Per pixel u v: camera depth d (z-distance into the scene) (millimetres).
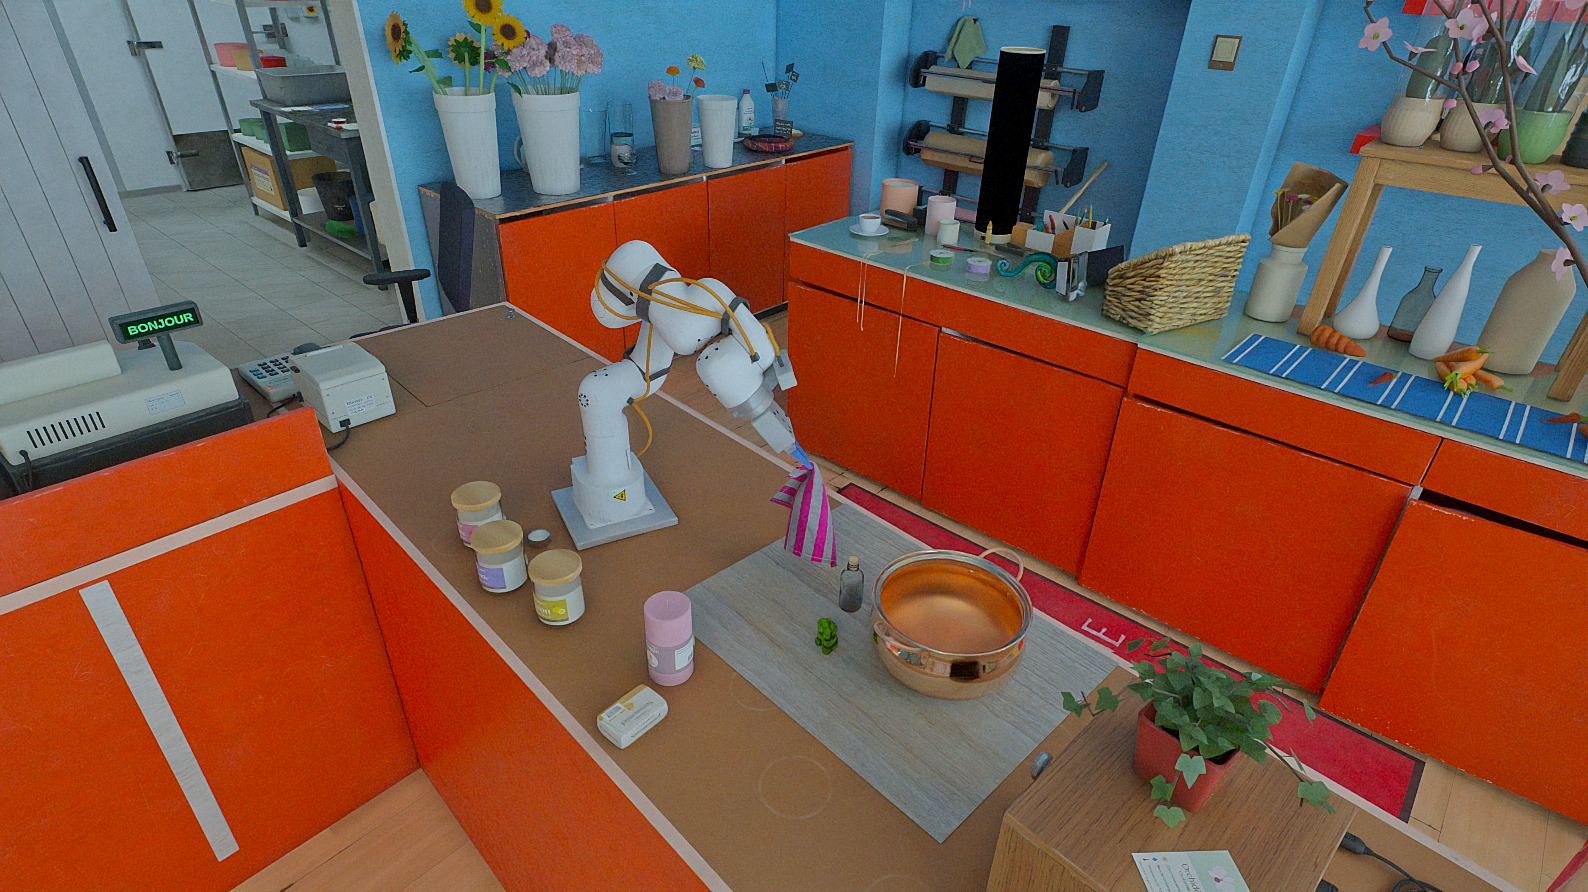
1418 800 2216
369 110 3500
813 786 1125
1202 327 2535
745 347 1243
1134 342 2457
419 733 2039
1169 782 817
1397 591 2192
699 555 1537
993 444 2926
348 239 5205
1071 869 769
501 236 3393
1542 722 2107
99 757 1595
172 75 6337
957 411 2977
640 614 1398
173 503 1529
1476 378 2236
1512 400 2172
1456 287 2261
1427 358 2348
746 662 1311
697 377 4192
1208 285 2473
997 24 4307
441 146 3712
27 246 2784
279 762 1879
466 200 2988
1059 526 2871
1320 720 2425
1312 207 2371
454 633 1469
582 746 1168
